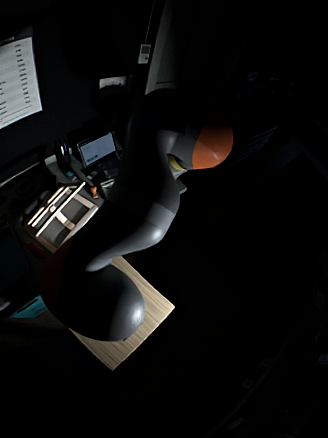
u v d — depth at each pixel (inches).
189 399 34.74
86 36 19.72
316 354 26.86
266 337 44.13
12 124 24.34
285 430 16.53
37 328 47.92
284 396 21.89
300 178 124.85
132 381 46.40
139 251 69.83
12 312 31.90
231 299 67.24
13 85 18.64
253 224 87.79
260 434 16.80
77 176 37.52
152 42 28.05
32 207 32.34
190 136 12.19
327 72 75.25
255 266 76.40
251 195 97.82
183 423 25.54
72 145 39.75
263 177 109.93
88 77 27.80
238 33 36.46
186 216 81.69
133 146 11.96
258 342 43.04
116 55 26.87
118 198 11.83
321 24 23.88
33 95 23.00
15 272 25.76
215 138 12.21
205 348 56.25
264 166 116.90
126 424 36.83
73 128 36.04
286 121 153.65
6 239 27.90
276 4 23.80
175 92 11.89
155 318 26.87
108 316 11.21
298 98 131.67
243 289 70.03
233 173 103.63
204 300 65.28
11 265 26.08
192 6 25.72
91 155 38.35
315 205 112.97
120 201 11.72
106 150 40.67
